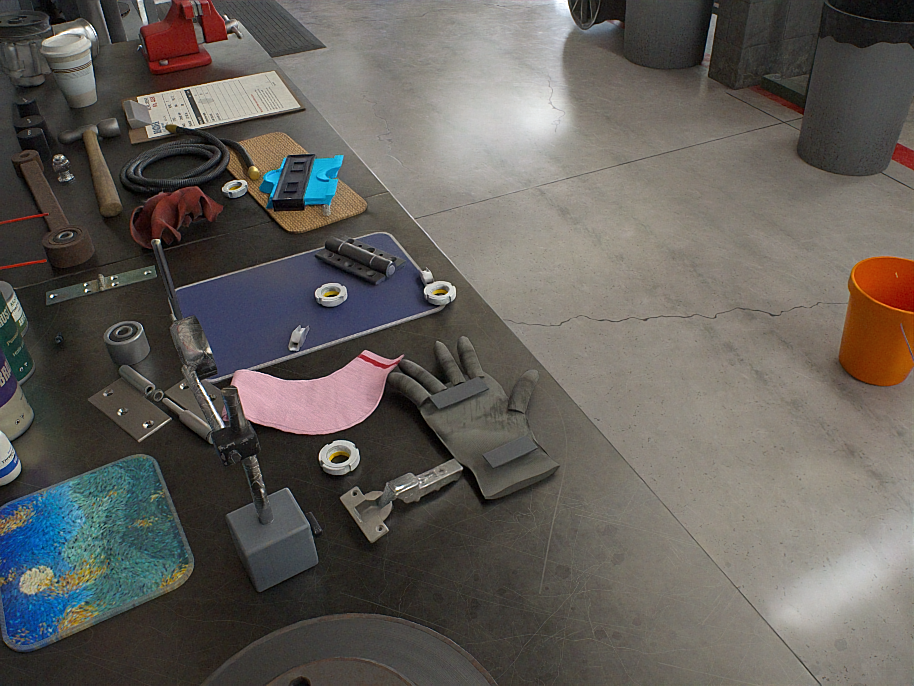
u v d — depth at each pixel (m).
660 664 0.602
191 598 0.660
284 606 0.652
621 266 2.587
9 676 0.606
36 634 0.631
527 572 0.672
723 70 3.743
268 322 0.952
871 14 2.985
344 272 1.030
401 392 0.836
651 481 1.878
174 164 1.301
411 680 0.575
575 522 0.711
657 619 0.632
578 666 0.604
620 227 2.776
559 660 0.608
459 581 0.667
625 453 1.951
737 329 2.314
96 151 1.301
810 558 1.692
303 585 0.668
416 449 0.787
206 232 1.126
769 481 1.865
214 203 1.149
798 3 3.583
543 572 0.671
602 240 2.713
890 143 2.962
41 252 1.100
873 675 1.479
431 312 0.958
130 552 0.693
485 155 3.245
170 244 1.104
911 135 3.305
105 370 0.895
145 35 1.627
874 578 1.646
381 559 0.686
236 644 0.626
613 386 2.141
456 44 4.320
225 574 0.678
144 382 0.855
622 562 0.676
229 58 1.696
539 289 2.500
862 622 1.568
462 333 0.928
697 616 0.633
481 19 4.656
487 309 0.963
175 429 0.818
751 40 3.586
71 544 0.701
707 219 2.802
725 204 2.882
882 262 2.104
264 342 0.922
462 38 4.396
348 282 1.012
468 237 2.753
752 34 3.569
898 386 2.103
